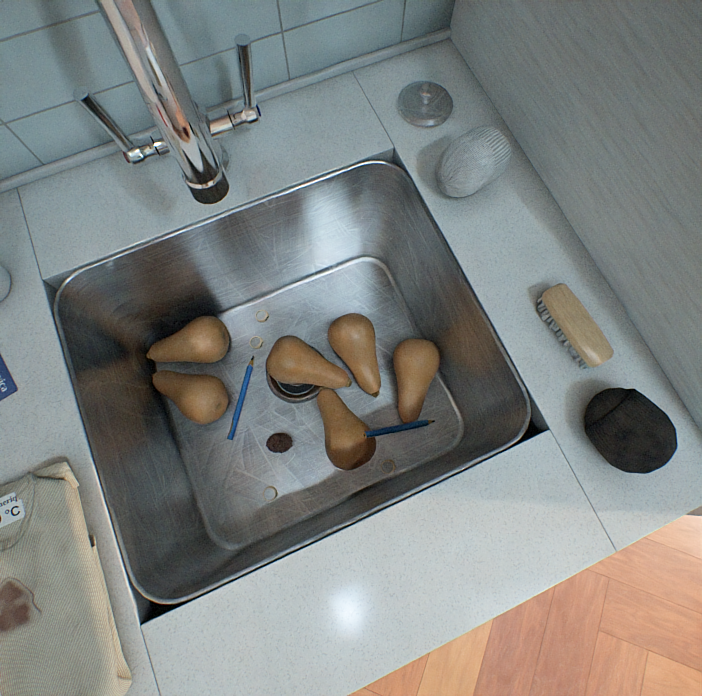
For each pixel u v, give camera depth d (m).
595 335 0.467
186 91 0.233
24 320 0.490
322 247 0.680
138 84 0.222
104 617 0.393
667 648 1.210
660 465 0.419
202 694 0.399
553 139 0.505
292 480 0.653
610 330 0.498
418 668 1.188
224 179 0.293
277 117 0.568
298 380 0.651
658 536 1.287
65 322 0.504
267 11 0.482
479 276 0.513
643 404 0.423
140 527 0.474
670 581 1.255
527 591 0.426
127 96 0.500
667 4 0.336
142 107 0.520
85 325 0.543
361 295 0.733
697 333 0.427
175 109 0.232
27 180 0.532
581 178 0.489
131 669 0.403
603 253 0.503
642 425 0.416
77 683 0.380
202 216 0.528
